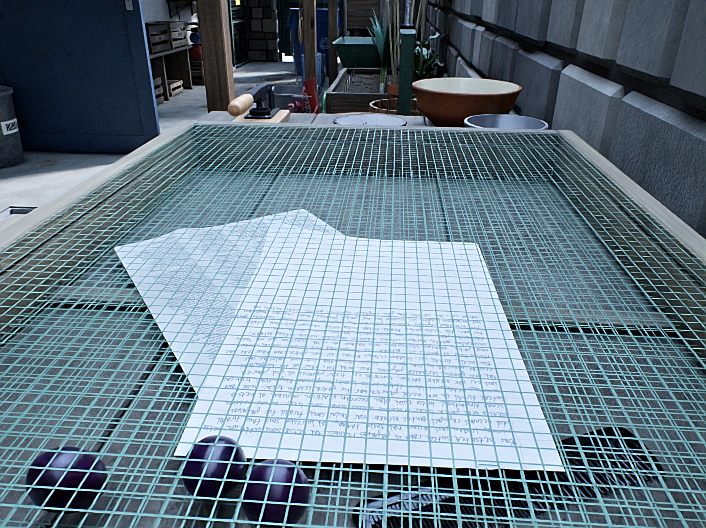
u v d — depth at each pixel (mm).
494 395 348
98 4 3285
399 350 387
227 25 2066
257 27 8266
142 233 603
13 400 358
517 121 925
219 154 797
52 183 3138
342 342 395
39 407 352
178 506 286
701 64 566
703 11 566
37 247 450
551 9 1151
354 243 552
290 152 788
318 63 5669
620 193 528
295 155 789
